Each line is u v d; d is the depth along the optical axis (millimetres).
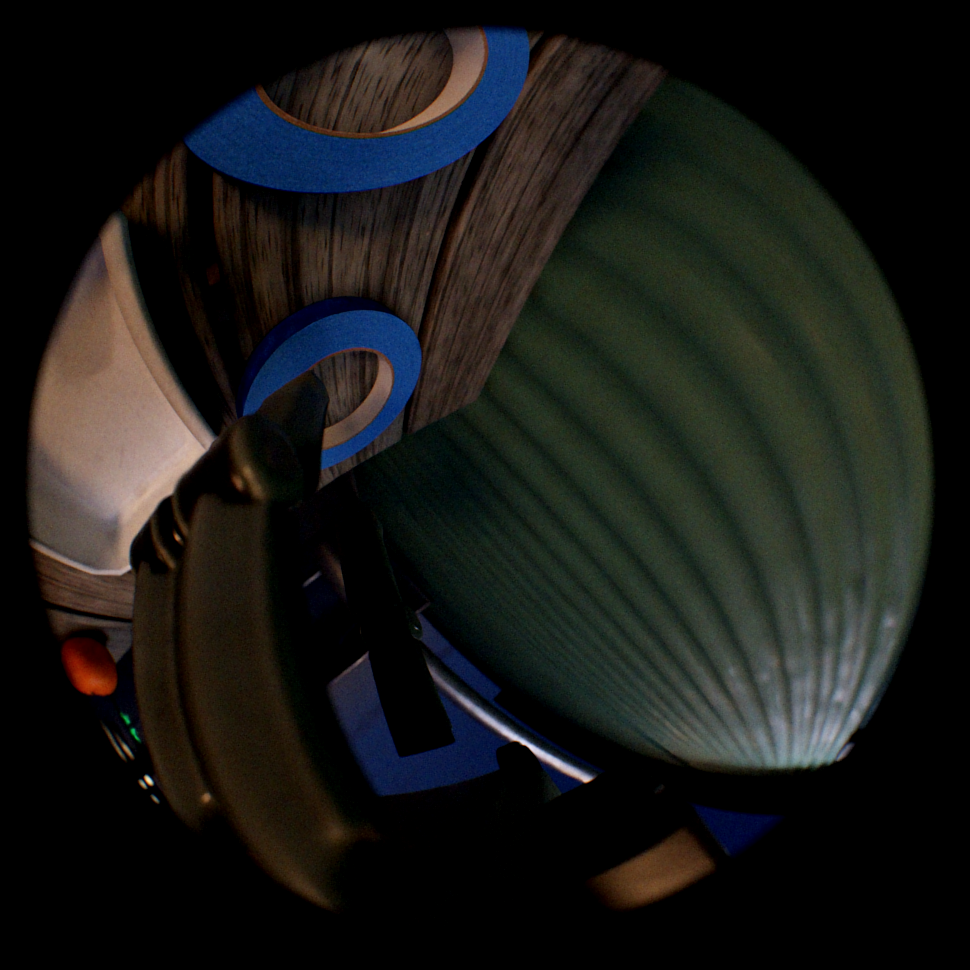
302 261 66
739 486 170
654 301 152
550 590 539
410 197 68
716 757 361
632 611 389
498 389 333
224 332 410
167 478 68
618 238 135
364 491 1405
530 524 442
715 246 84
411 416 256
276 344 79
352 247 77
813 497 102
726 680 249
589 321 201
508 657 1311
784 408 109
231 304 55
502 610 851
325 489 520
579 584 461
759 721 188
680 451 211
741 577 204
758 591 183
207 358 62
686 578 272
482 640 1516
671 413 193
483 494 511
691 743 457
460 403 315
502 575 675
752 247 61
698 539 229
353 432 176
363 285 100
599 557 364
